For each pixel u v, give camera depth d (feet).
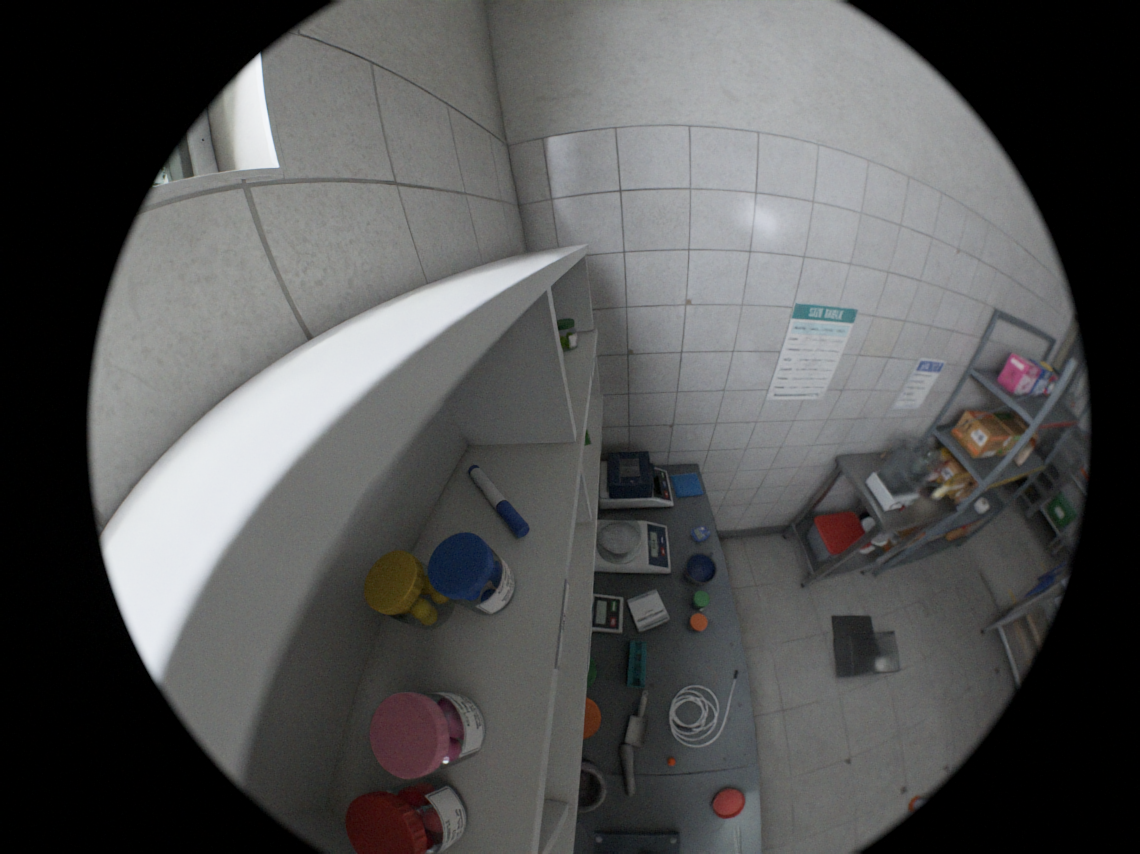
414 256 0.916
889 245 1.722
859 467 3.583
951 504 2.526
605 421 3.773
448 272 1.169
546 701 0.509
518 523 0.877
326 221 0.500
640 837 0.916
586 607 1.343
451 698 0.436
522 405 1.129
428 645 0.617
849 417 3.328
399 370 0.197
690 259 2.289
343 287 0.616
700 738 1.577
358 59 0.305
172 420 0.202
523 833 0.250
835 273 2.098
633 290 2.556
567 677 1.068
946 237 1.372
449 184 1.057
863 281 2.066
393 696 0.353
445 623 0.672
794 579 4.846
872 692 2.578
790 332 2.628
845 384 2.974
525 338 0.921
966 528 3.332
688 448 4.020
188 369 0.230
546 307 0.841
